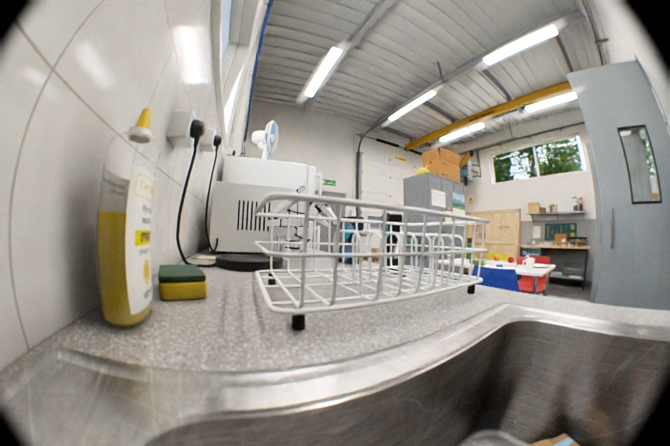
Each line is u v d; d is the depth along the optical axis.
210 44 0.416
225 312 0.212
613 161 0.569
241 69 1.335
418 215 2.707
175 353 0.114
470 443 0.135
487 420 0.151
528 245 3.471
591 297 1.429
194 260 0.541
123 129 0.170
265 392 0.094
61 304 0.077
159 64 0.200
